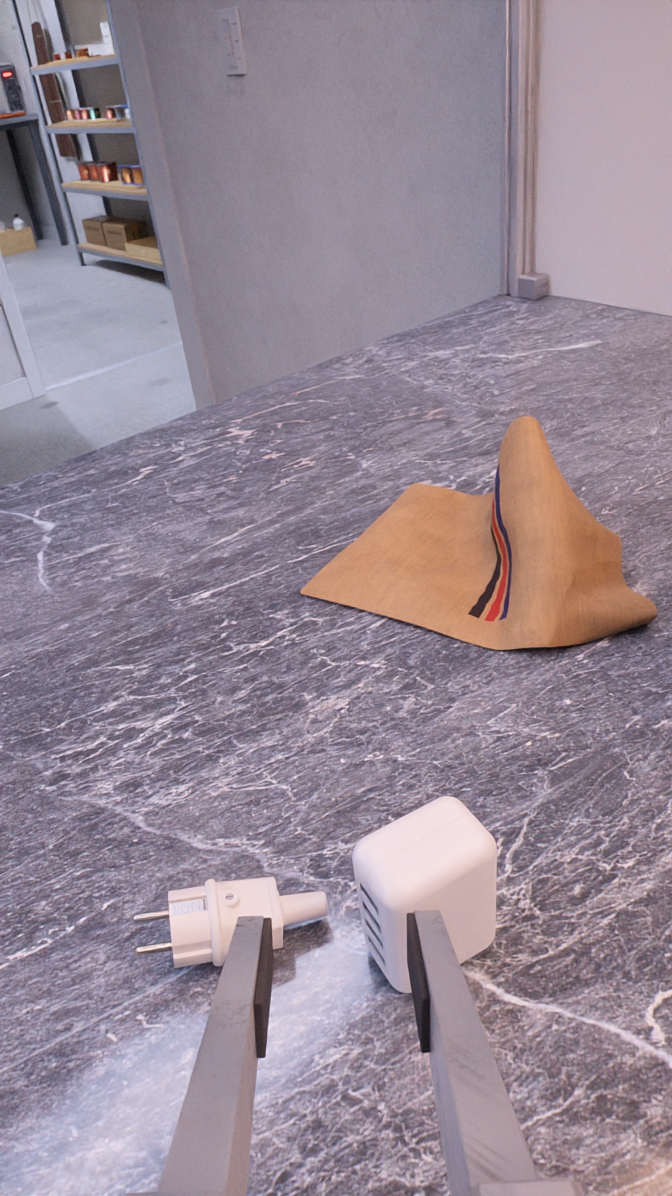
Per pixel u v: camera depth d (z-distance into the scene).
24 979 0.346
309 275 1.773
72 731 0.472
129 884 0.381
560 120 0.943
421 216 1.449
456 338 0.962
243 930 0.200
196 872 0.382
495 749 0.425
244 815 0.407
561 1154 0.271
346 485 0.686
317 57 1.471
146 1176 0.279
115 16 1.884
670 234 0.902
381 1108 0.289
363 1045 0.308
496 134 1.256
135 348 3.843
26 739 0.471
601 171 0.932
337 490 0.680
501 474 0.552
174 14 1.732
